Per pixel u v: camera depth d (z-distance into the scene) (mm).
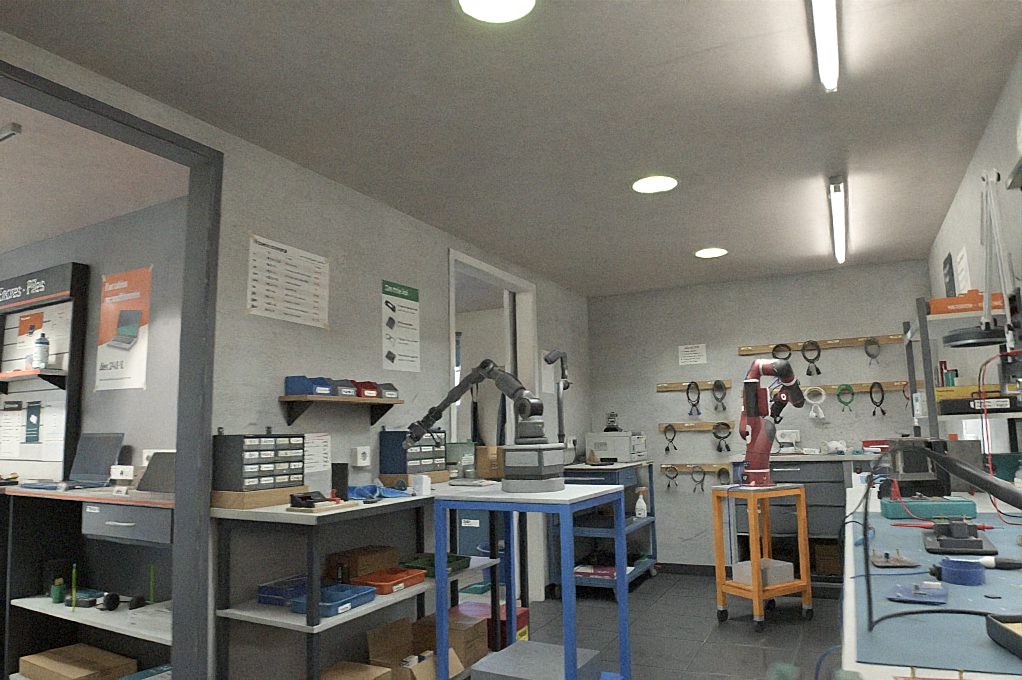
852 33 1809
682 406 5065
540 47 1874
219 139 2307
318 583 1944
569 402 4995
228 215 2319
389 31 1777
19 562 2743
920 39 1833
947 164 2761
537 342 4572
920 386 4315
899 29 1786
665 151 2613
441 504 2416
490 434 5808
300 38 1792
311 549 1943
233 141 2363
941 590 763
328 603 2158
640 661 3089
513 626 2780
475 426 5828
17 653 2690
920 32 1798
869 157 2687
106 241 3205
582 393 5253
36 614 2780
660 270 4620
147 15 1654
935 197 3181
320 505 2015
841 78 2056
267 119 2257
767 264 4505
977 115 2302
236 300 2321
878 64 1971
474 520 5351
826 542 4362
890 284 4489
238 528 2099
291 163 2618
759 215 3438
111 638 2812
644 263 4412
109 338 3088
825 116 2320
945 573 819
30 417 3306
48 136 2300
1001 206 2325
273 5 1644
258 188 2453
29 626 2748
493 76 2026
